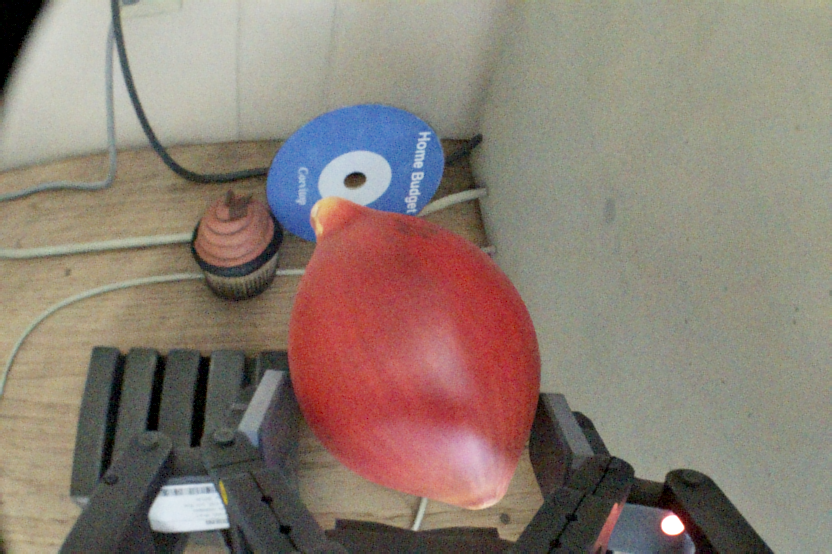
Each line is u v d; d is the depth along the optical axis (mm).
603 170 257
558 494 112
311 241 372
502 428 146
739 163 177
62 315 265
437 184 384
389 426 131
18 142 287
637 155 231
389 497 305
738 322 183
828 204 146
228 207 301
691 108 196
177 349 255
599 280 266
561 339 308
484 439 143
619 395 255
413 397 130
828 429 150
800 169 154
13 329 238
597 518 107
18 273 257
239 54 359
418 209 395
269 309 340
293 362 138
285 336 335
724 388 190
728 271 185
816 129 147
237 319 327
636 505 132
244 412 128
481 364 138
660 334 223
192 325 310
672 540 134
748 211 175
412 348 130
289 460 253
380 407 129
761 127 166
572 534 101
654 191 221
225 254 301
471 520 315
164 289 314
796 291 159
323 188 340
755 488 178
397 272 135
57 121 303
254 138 429
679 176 206
